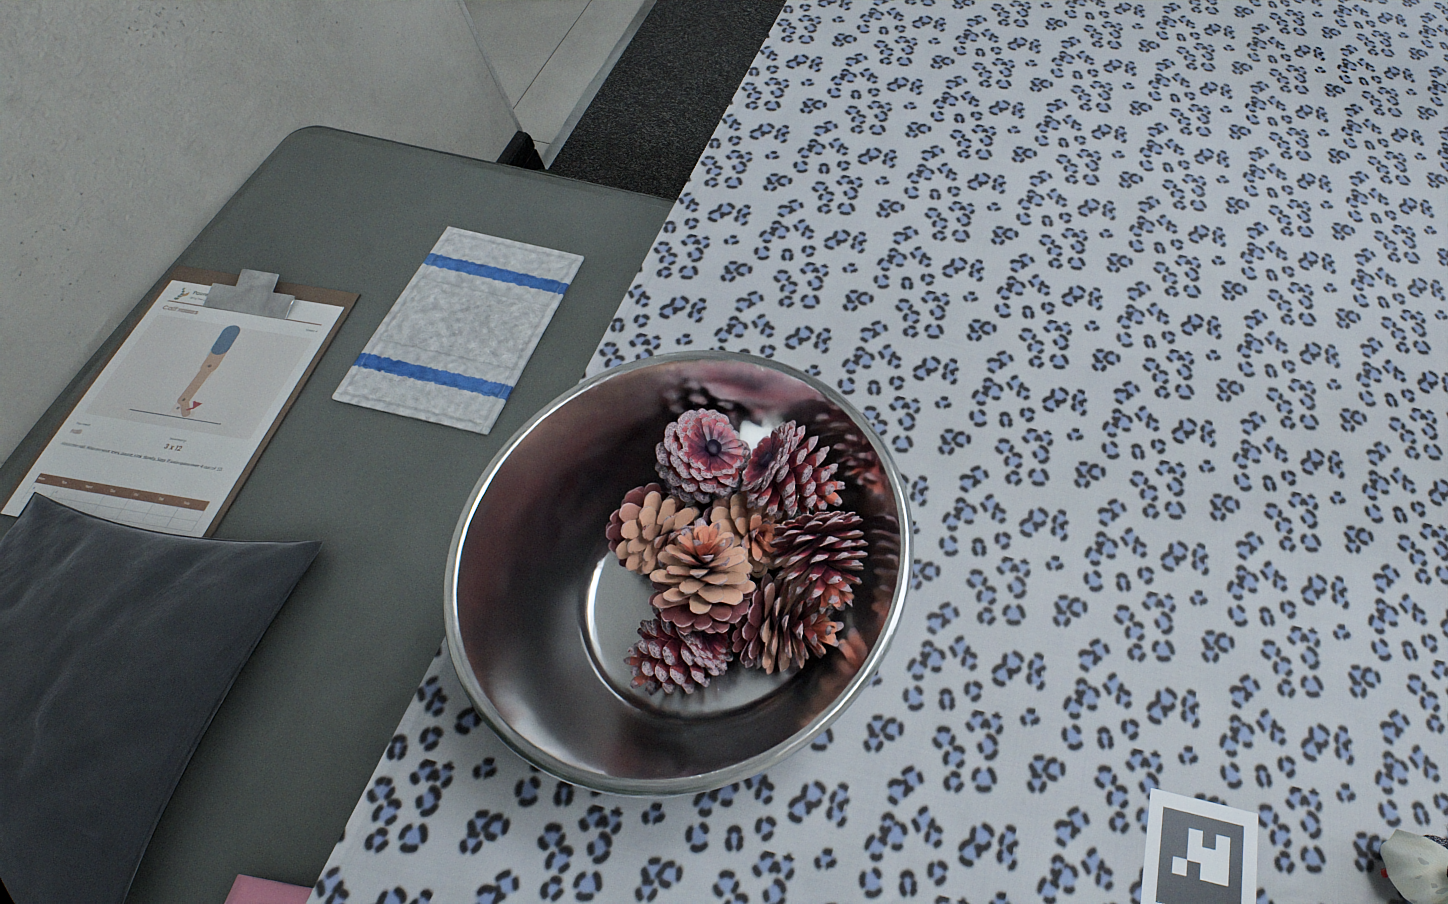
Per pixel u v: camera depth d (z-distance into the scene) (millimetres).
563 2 2131
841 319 641
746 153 721
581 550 513
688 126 1945
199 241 967
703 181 699
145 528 787
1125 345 657
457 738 465
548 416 468
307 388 884
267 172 1028
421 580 794
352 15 1223
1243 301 693
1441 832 494
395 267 975
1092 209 729
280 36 1111
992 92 795
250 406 863
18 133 825
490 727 383
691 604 446
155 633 691
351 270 967
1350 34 909
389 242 993
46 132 852
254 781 693
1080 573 556
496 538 448
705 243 665
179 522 793
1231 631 545
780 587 503
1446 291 724
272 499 818
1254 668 534
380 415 877
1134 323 669
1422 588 575
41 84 836
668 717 480
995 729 499
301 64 1154
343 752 712
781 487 474
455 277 972
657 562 499
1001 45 833
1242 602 557
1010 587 546
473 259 988
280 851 670
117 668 671
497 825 445
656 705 485
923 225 699
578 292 984
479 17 2069
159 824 669
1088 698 514
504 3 2106
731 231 675
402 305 945
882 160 733
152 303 913
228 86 1052
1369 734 520
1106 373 641
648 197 1077
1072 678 519
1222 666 533
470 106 1541
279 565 755
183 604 709
